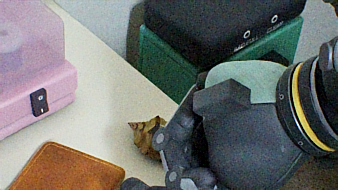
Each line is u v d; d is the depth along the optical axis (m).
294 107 0.420
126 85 0.760
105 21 1.160
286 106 0.421
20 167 0.669
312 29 1.710
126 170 0.675
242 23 1.012
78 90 0.749
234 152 0.441
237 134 0.438
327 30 1.771
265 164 0.436
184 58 1.028
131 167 0.678
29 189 0.625
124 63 0.785
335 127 0.412
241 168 0.440
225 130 0.442
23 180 0.632
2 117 0.661
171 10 1.018
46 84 0.679
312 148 0.426
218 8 1.028
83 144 0.695
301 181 1.661
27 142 0.692
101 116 0.724
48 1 0.856
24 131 0.702
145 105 0.740
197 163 0.491
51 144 0.665
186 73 1.032
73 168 0.645
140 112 0.732
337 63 0.234
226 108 0.434
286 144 0.432
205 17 1.011
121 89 0.755
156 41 1.057
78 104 0.734
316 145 0.426
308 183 1.658
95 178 0.639
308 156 0.446
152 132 0.676
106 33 1.180
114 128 0.713
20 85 0.673
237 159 0.440
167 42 1.039
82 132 0.706
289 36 1.121
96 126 0.713
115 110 0.731
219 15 1.017
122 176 0.648
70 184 0.632
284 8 1.060
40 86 0.675
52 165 0.646
